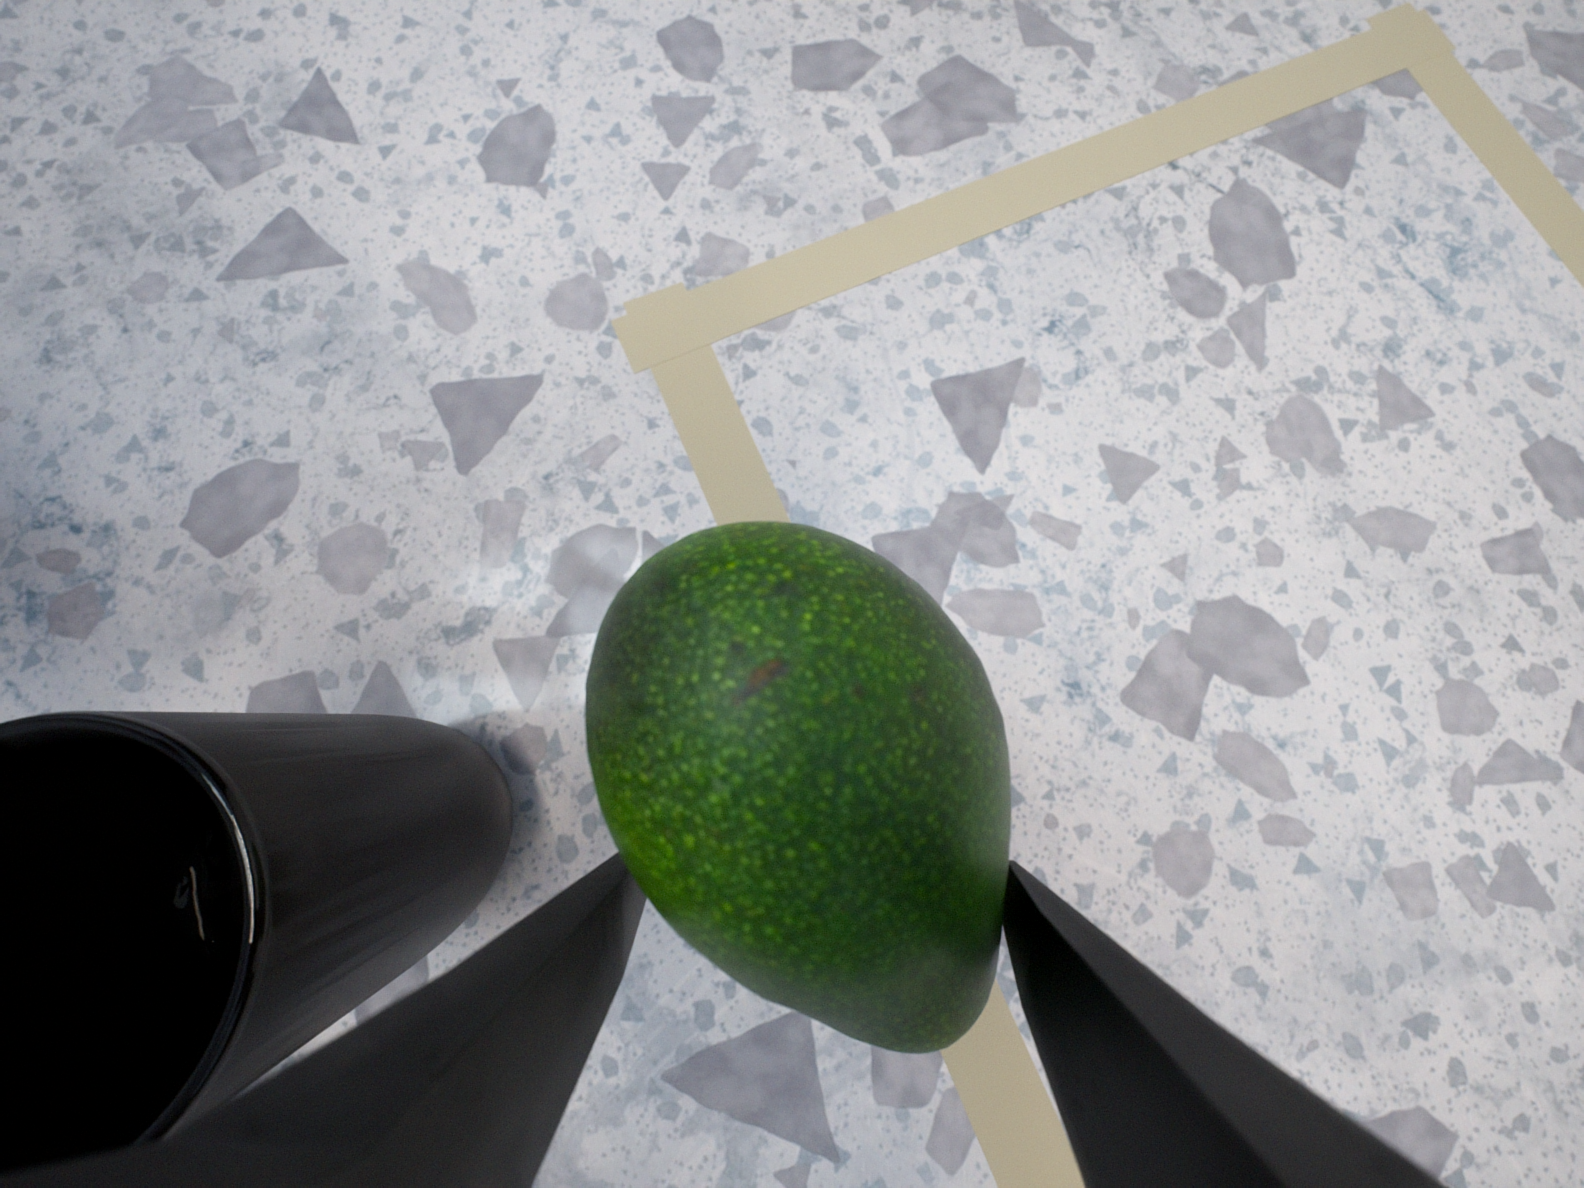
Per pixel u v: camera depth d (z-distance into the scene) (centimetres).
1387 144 25.4
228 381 21.9
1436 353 23.4
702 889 6.4
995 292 23.5
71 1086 10.2
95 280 22.6
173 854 13.7
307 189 23.6
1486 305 23.9
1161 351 23.1
